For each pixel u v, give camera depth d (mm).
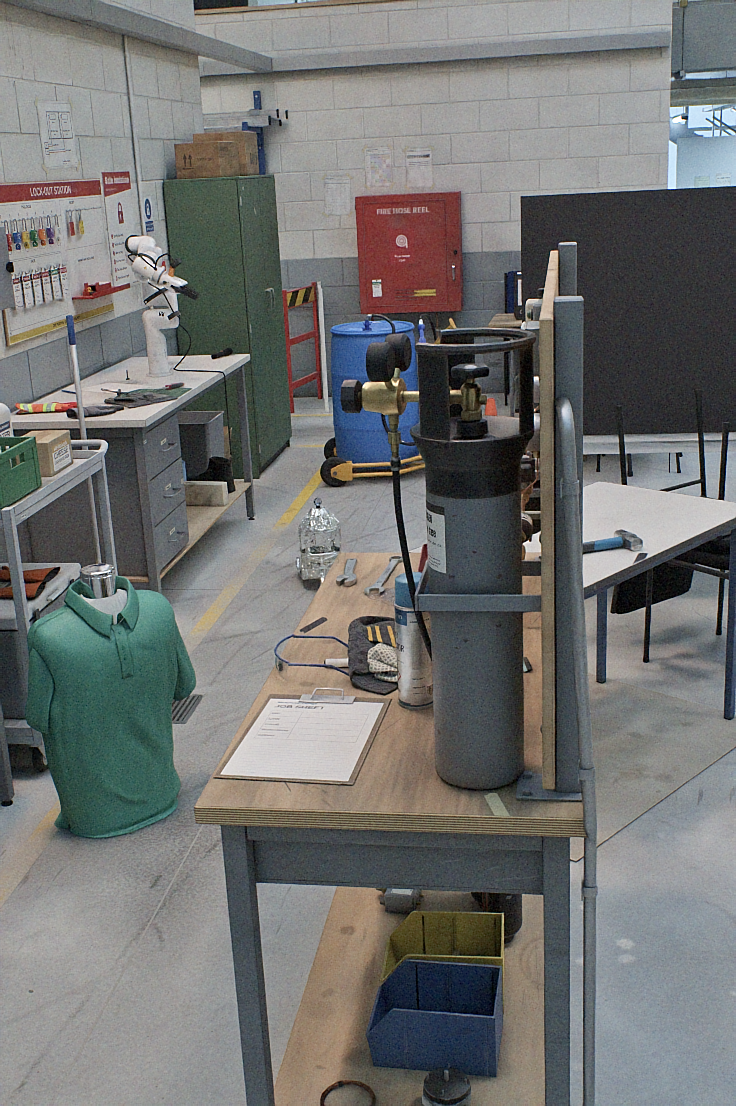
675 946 2993
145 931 3159
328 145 9787
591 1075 1985
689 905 3152
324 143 9787
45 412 5242
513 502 1796
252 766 2018
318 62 9516
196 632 5203
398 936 2603
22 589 3794
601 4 9188
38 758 3997
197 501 6337
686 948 2983
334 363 7426
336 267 10065
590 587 3304
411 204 9593
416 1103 2236
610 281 4739
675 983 2860
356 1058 2357
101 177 6342
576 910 3155
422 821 1857
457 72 9480
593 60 9311
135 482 5141
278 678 2374
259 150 9839
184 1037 2765
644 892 3217
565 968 1931
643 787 3736
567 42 9208
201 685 4663
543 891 1899
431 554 1840
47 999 2917
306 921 3167
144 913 3238
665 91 9300
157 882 3377
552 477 1701
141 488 5102
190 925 3176
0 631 3980
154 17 7168
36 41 5567
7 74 5280
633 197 4637
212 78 9766
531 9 9269
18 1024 2836
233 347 7514
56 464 4258
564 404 1656
